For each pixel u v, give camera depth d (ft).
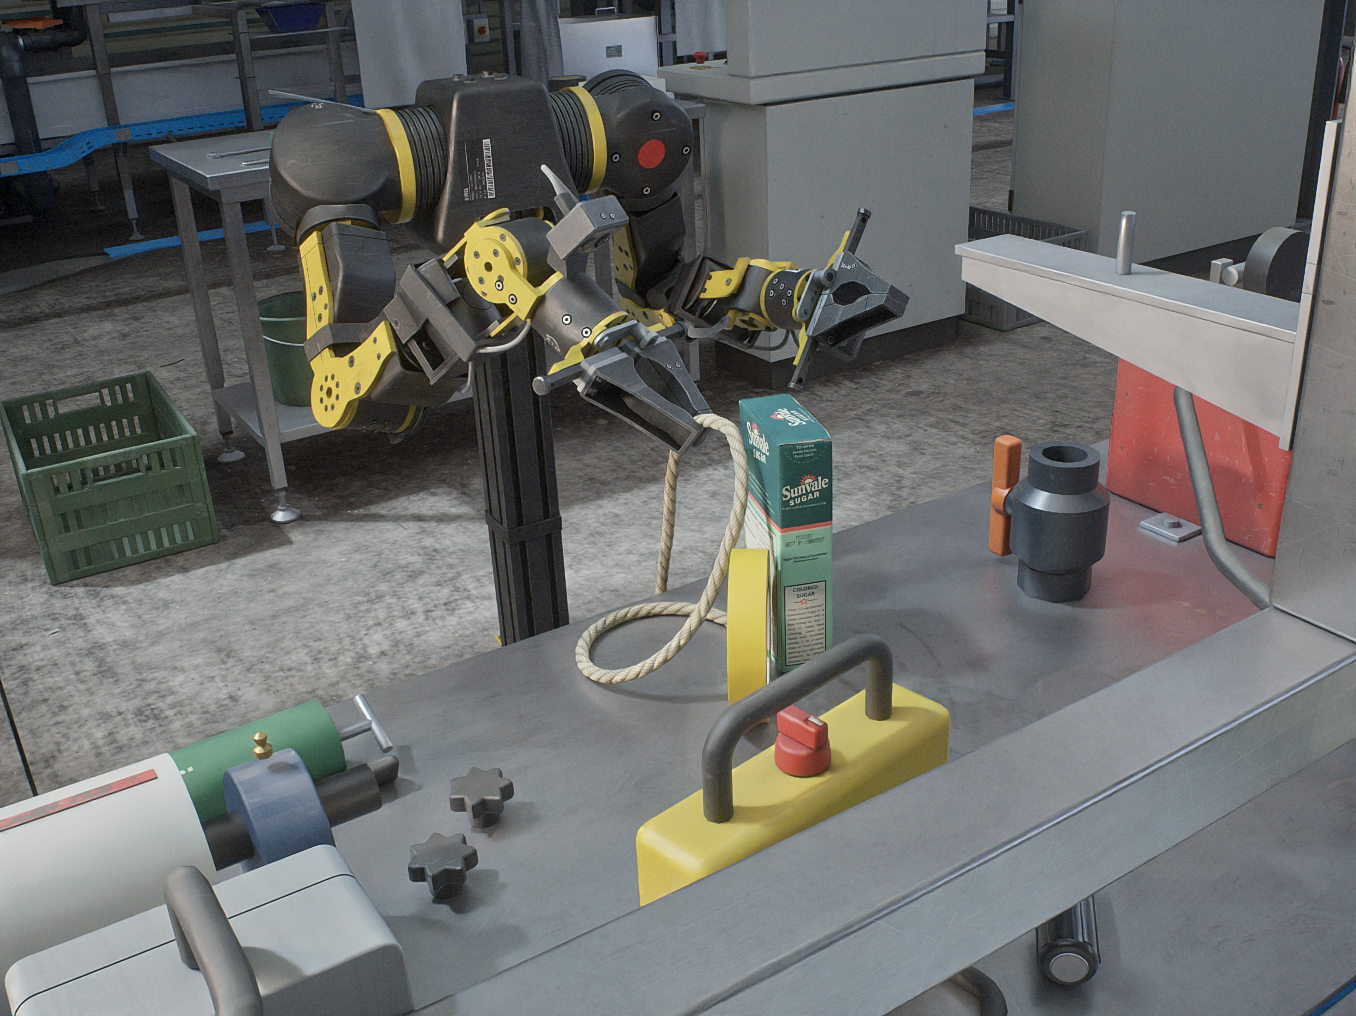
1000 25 30.665
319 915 1.036
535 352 4.326
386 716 2.979
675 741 2.841
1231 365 1.518
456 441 12.472
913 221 13.523
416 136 3.857
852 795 1.819
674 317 4.528
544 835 2.572
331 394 3.636
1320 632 1.489
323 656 8.950
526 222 3.230
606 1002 1.036
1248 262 3.378
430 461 12.048
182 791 1.968
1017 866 1.206
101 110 20.649
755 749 2.801
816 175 12.659
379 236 3.802
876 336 13.866
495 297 3.223
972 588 3.398
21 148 19.896
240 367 14.881
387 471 11.879
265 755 2.072
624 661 3.151
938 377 13.489
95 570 10.211
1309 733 1.441
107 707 8.472
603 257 13.701
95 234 21.989
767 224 12.563
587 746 2.839
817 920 1.110
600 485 11.372
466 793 2.564
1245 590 2.700
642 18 23.130
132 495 10.162
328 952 0.998
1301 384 1.438
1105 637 3.146
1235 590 3.322
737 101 12.184
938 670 3.050
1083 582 3.302
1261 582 2.690
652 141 4.198
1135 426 3.730
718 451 11.948
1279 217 17.195
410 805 2.677
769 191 12.424
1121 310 1.633
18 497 11.737
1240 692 1.388
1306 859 2.395
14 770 7.865
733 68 12.077
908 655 3.116
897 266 13.610
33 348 16.013
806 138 12.449
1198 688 1.399
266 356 10.452
